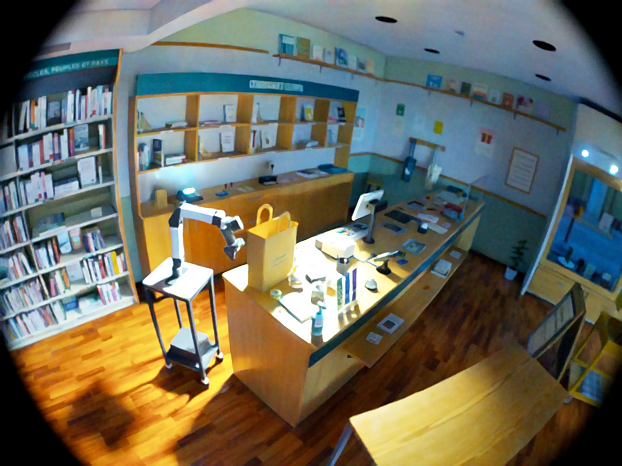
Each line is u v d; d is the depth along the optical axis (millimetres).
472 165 4154
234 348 1898
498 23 1547
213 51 2420
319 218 4159
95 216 1984
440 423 878
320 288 1579
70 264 1983
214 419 1660
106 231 2271
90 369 1672
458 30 2094
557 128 3007
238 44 2581
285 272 1728
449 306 3168
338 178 4148
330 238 2070
